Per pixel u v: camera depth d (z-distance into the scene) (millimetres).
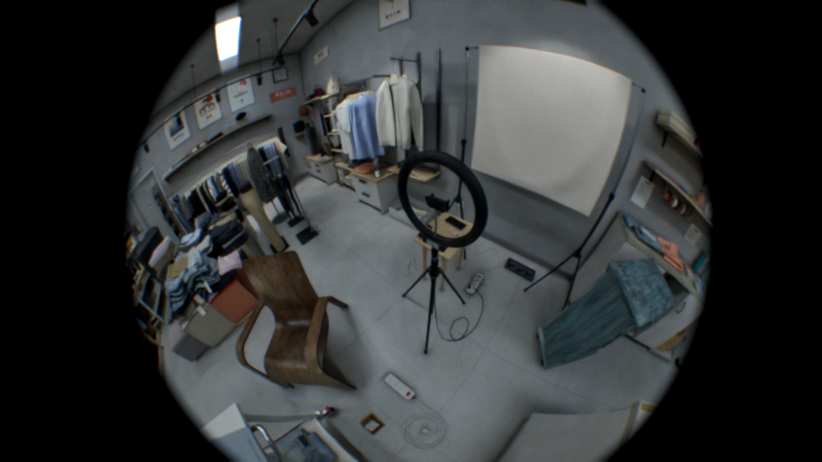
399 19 922
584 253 1192
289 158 3175
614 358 692
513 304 1322
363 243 1930
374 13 946
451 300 1405
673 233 412
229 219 1338
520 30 571
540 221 1393
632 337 723
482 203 477
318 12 878
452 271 1623
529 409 674
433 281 863
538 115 747
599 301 546
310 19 514
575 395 626
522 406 706
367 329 1230
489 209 1716
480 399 808
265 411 571
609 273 513
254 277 829
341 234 2054
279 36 1048
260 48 1079
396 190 2312
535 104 718
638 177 581
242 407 501
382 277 1598
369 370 992
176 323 504
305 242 1950
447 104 1344
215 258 1040
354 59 1530
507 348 1056
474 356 1048
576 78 461
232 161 1996
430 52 1075
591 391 588
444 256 1091
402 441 612
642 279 391
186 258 790
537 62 545
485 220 506
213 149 1658
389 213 2326
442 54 1038
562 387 718
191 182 1460
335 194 2817
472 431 639
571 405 579
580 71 417
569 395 647
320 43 1576
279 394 725
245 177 2196
